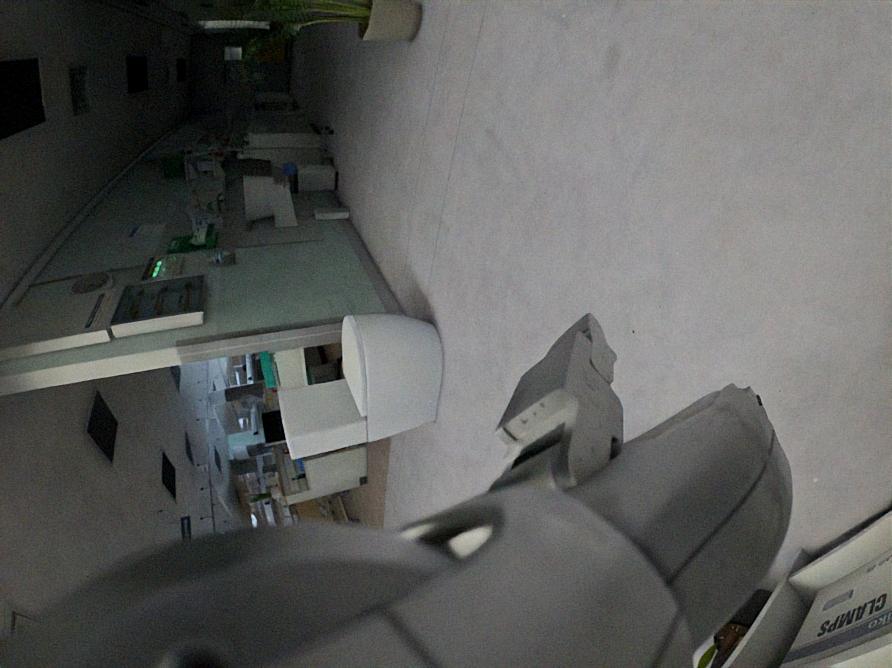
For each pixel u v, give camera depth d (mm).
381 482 3660
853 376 423
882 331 375
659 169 696
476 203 1342
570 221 957
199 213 2718
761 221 533
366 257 2628
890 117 292
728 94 519
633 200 772
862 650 161
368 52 2216
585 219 910
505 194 1182
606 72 741
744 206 555
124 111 3166
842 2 279
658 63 621
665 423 88
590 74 782
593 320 137
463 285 1523
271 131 3614
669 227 707
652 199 728
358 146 2640
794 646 306
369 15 1418
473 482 1728
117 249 2088
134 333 1533
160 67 4292
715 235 620
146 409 3728
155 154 4139
